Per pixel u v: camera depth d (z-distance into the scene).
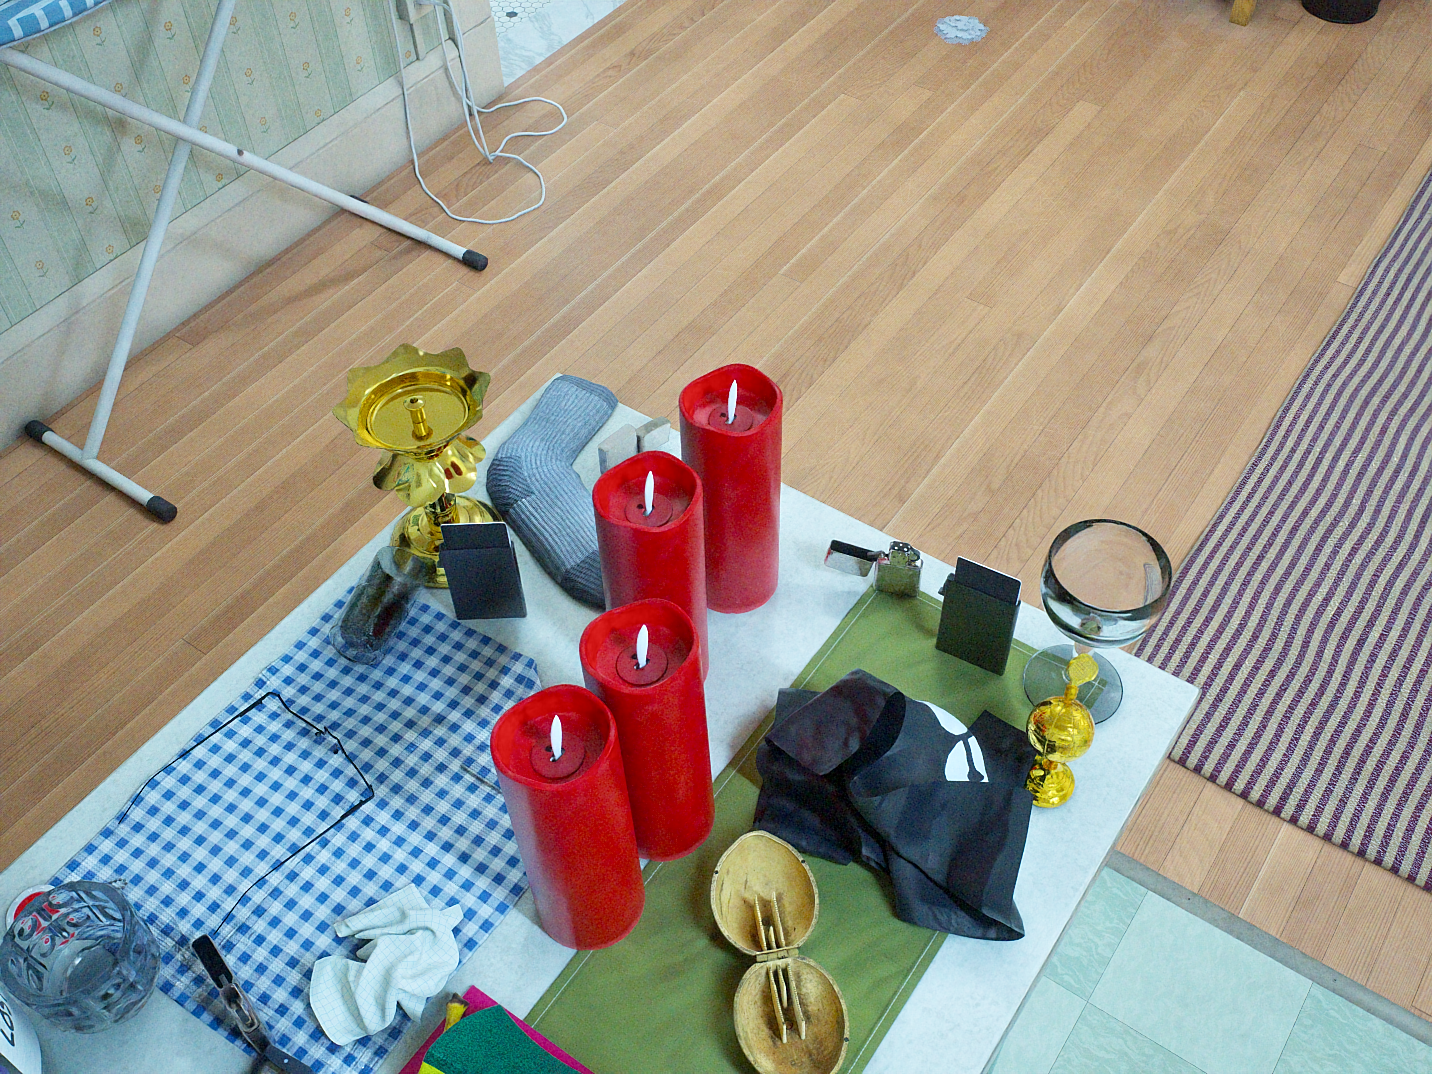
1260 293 2.737
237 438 2.529
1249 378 2.583
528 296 2.770
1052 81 3.232
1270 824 1.993
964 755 1.012
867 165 3.033
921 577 1.136
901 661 1.112
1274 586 2.261
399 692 1.102
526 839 0.863
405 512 1.225
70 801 2.052
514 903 0.984
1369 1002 1.821
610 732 0.828
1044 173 3.003
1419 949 1.869
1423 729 2.083
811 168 3.030
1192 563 2.290
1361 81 3.209
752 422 1.028
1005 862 0.933
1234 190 2.952
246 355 2.673
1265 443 2.462
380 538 1.206
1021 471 2.443
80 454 2.470
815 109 3.175
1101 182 2.979
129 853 1.015
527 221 2.927
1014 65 3.278
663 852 0.992
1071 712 0.969
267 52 2.655
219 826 1.028
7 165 2.313
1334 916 1.902
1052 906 0.977
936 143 3.081
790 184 2.994
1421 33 3.337
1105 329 2.677
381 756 1.064
